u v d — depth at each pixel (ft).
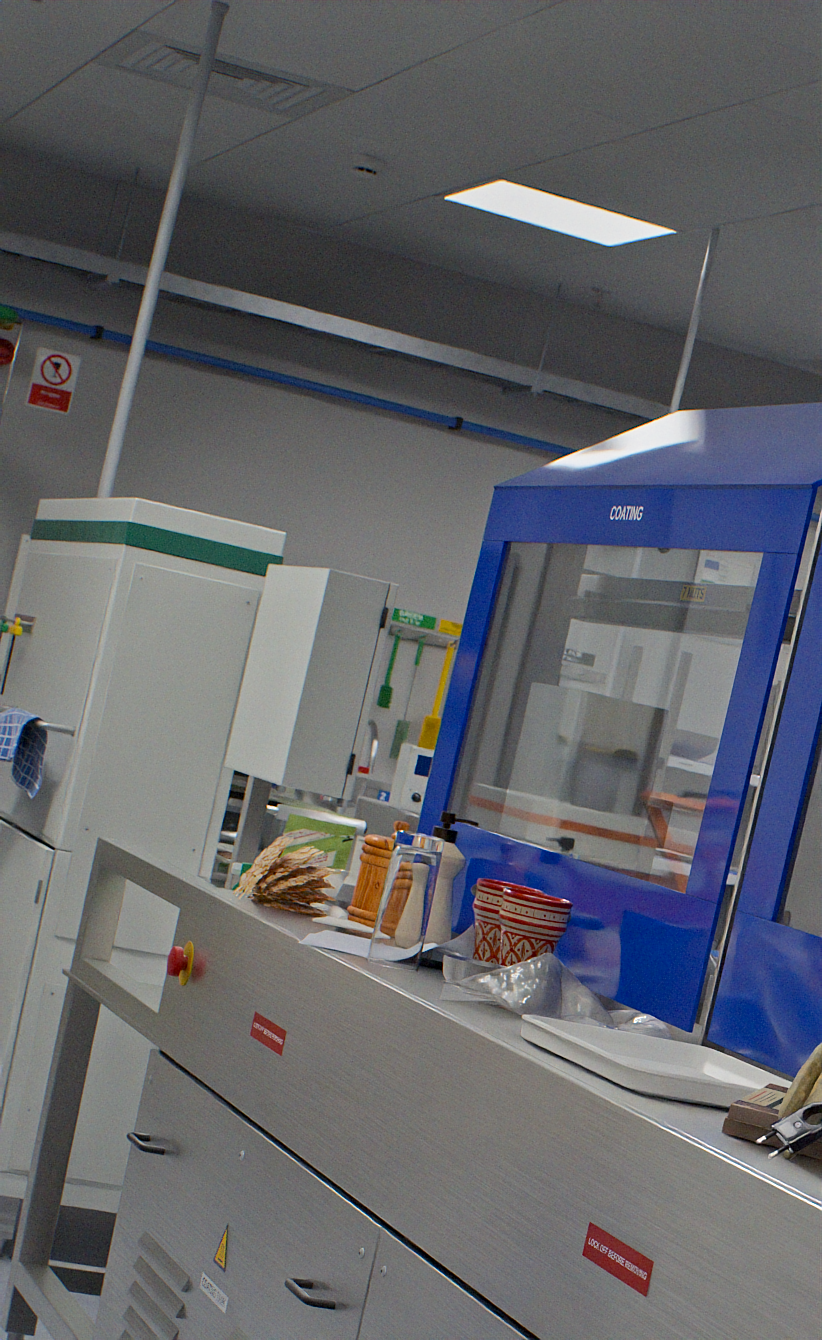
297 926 12.154
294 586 19.138
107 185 32.429
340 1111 10.714
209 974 12.630
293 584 19.168
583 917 11.594
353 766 18.750
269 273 33.366
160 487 33.317
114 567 20.075
